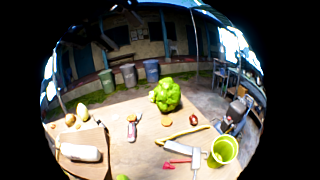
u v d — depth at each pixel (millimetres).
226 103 1658
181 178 197
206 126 322
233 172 130
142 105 521
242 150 697
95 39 80
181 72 3492
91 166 216
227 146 196
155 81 2847
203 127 319
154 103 525
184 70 3512
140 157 277
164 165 231
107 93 2645
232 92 1513
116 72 2926
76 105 2347
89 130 311
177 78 2987
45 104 2059
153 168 240
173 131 356
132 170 236
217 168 185
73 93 2720
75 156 189
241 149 724
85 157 203
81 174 146
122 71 2482
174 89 394
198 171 202
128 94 2424
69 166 160
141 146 314
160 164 250
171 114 437
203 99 1889
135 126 389
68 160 198
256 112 845
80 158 196
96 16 52
